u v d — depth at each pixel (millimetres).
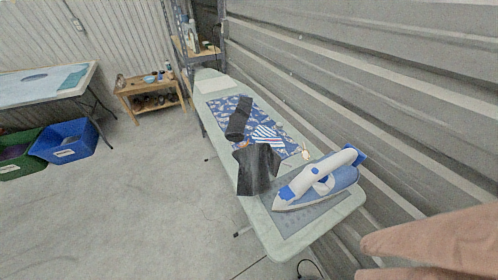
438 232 168
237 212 1212
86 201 1268
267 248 366
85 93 1802
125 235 1097
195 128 1926
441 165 363
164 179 1416
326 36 495
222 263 988
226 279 934
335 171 426
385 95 404
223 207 1239
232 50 1161
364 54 433
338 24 453
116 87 1617
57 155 1436
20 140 1549
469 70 281
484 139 289
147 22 1653
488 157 291
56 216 1185
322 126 618
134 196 1300
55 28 1398
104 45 1611
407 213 442
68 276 941
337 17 448
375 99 427
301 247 368
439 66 311
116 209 1224
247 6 823
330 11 462
